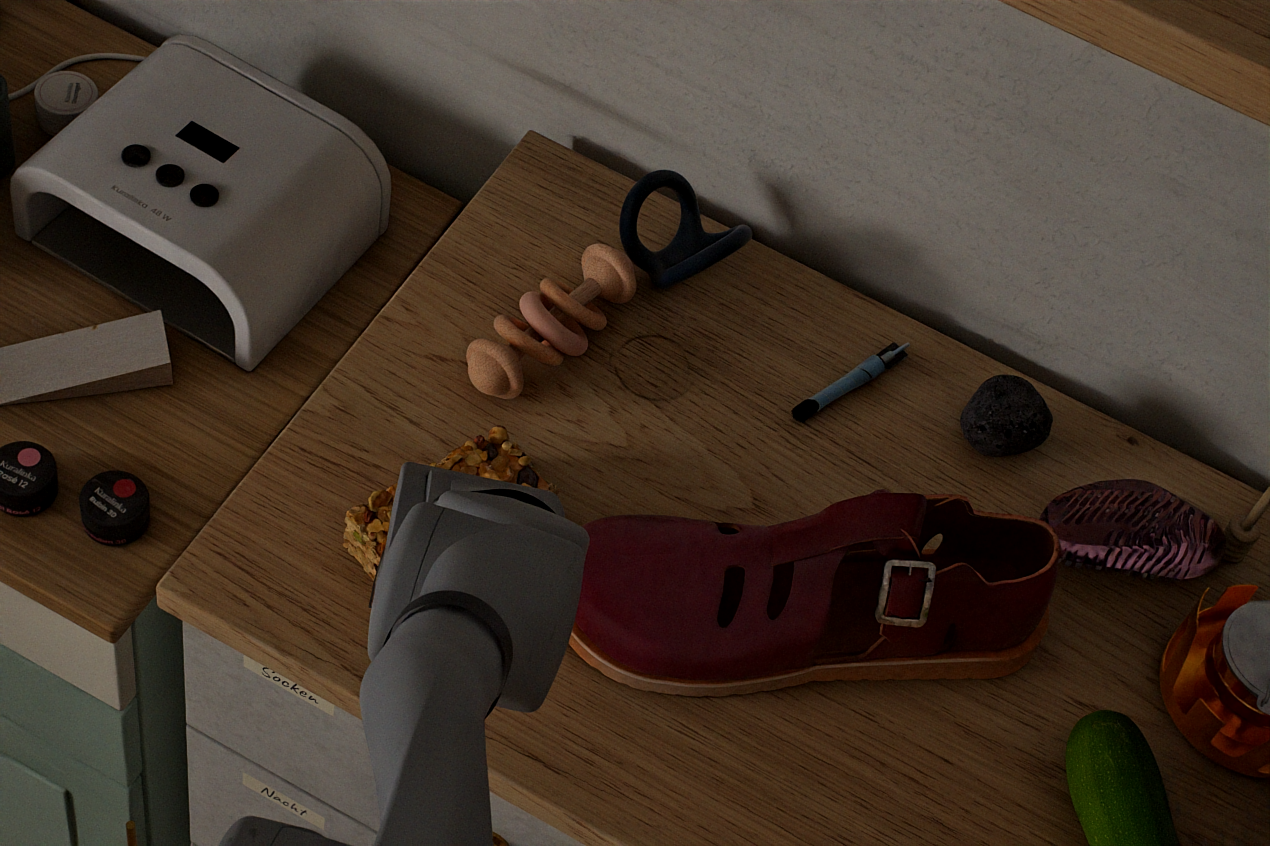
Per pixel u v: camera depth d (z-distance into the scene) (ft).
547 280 4.228
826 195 4.434
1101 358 4.386
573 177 4.558
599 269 4.264
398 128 4.953
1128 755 3.696
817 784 3.765
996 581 3.967
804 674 3.848
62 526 4.213
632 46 4.398
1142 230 4.090
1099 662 4.020
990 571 3.978
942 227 4.339
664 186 4.361
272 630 3.776
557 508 3.299
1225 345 4.197
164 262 4.636
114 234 4.661
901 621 3.744
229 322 4.566
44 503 4.204
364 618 3.821
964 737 3.873
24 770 4.976
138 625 4.269
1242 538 4.149
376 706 1.997
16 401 4.362
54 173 4.385
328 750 4.041
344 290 4.690
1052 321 4.378
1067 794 3.835
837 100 4.230
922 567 3.702
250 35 4.972
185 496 4.301
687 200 4.413
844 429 4.261
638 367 4.272
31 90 4.892
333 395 4.108
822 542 3.718
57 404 4.386
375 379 4.148
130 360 4.402
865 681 3.911
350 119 5.015
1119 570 4.124
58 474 4.284
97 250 4.627
